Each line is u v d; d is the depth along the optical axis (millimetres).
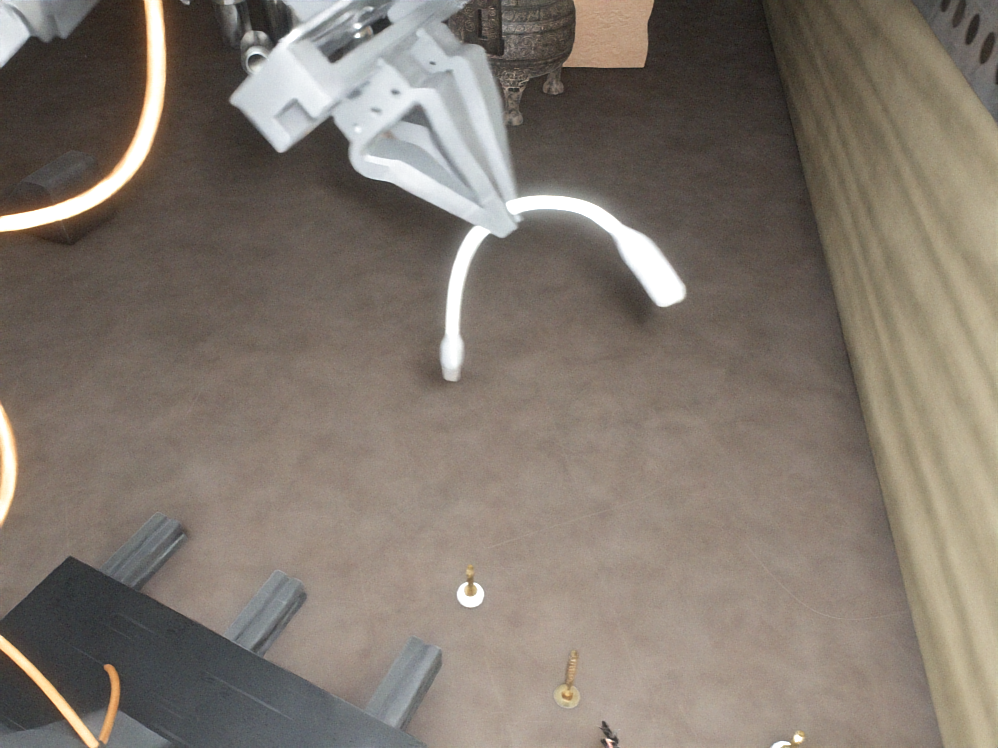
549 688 670
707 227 1222
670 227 1219
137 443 863
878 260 937
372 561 759
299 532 782
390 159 331
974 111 735
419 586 740
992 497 616
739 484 841
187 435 874
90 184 1144
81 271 1097
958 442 682
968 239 713
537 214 1238
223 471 837
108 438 868
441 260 1138
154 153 1356
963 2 776
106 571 709
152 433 875
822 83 1310
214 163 1335
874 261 950
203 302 1052
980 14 735
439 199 344
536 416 909
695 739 641
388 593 733
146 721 605
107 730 536
